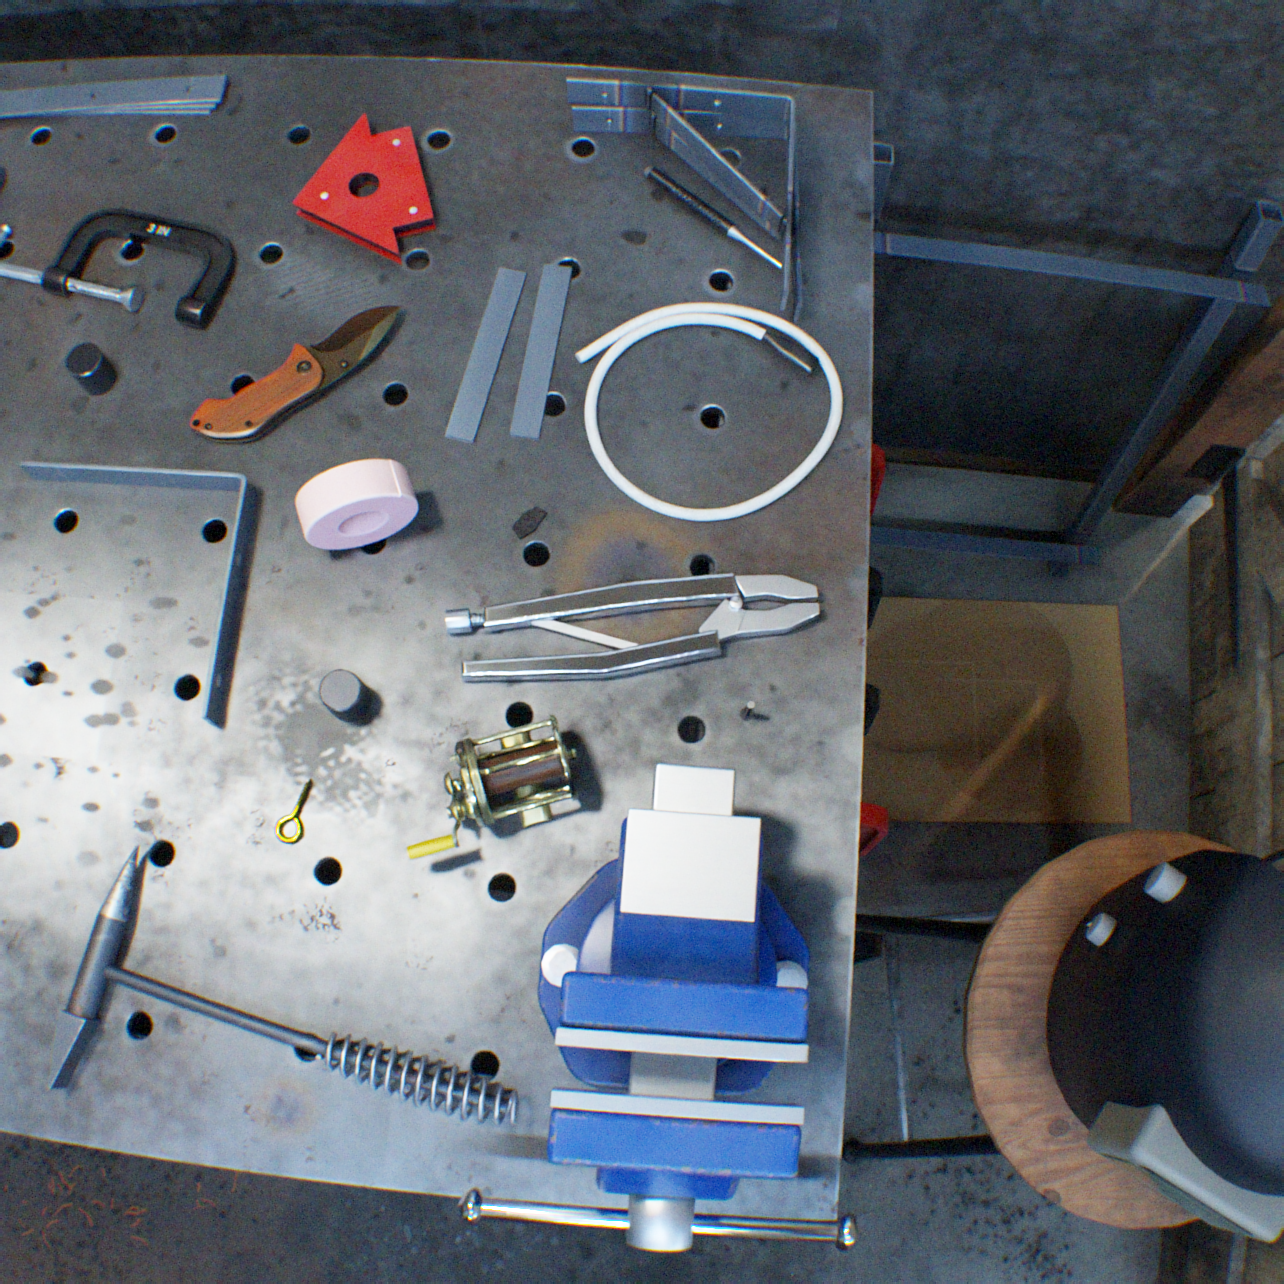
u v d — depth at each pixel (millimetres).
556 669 774
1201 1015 721
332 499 743
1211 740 1622
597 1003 590
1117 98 1026
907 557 1769
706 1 974
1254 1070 695
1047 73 1009
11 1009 726
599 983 592
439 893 752
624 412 835
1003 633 1739
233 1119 714
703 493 821
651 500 811
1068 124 1070
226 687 781
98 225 859
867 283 865
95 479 809
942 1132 1569
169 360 840
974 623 1742
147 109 890
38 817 757
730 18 991
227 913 745
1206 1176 737
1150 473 1658
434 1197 1536
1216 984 721
